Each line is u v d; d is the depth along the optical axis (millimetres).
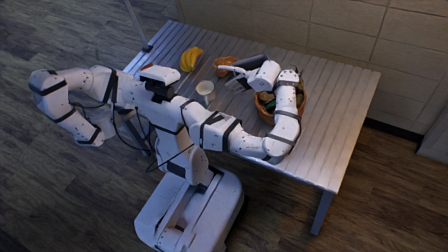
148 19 3601
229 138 1119
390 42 1787
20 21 3951
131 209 2306
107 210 2328
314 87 1744
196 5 2350
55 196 2456
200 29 2151
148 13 3667
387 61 1894
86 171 2548
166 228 1811
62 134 2805
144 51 2094
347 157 1468
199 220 1799
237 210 1893
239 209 1934
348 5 1742
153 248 1982
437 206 2026
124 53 3320
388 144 2317
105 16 3753
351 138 1521
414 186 2118
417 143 2285
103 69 1229
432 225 1967
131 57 3269
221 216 1794
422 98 1973
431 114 2034
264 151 1095
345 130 1551
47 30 3757
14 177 2613
